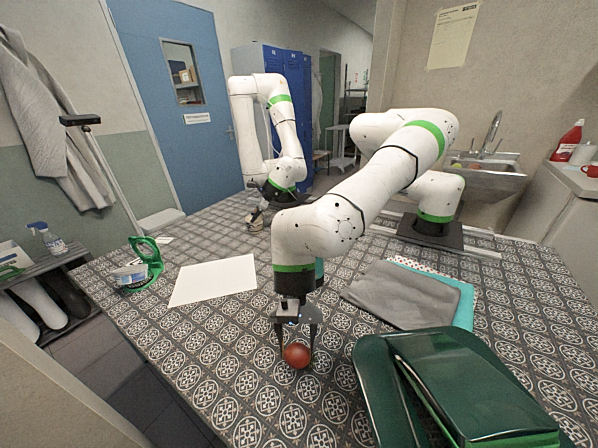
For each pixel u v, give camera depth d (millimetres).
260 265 854
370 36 4982
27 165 1303
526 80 1231
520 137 1346
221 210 1329
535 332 562
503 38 1209
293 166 913
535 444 251
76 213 1539
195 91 3698
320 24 3328
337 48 3914
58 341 1389
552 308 620
